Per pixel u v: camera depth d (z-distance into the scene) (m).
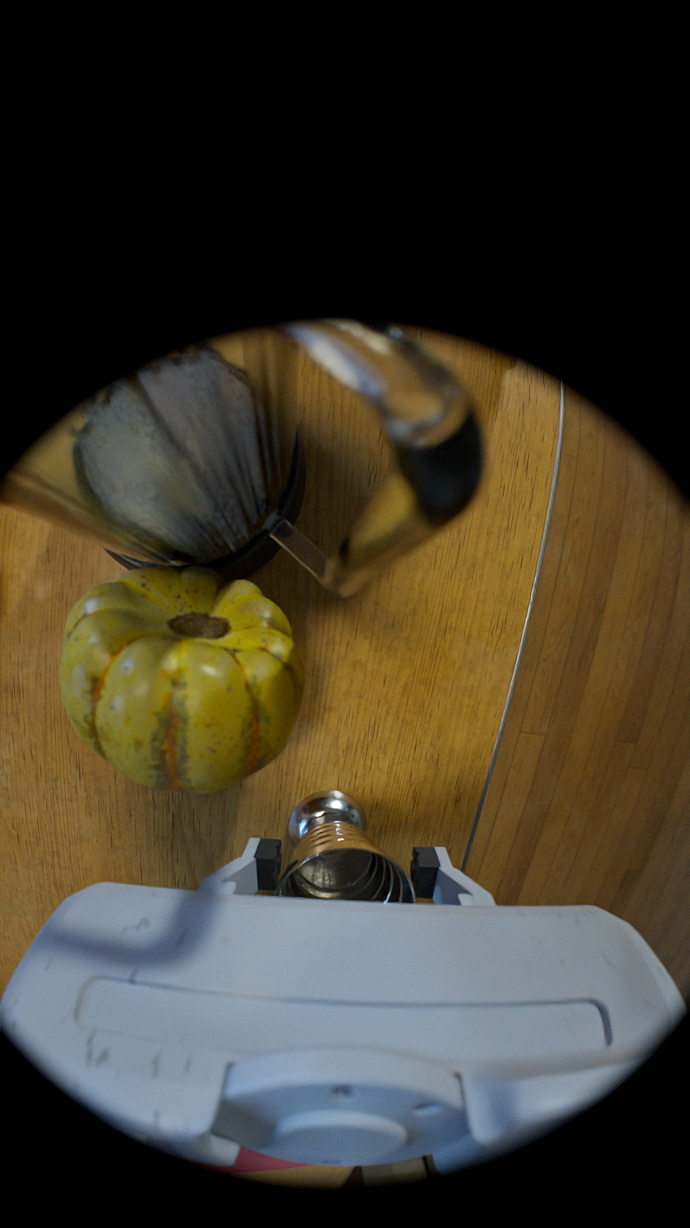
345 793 0.227
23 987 0.088
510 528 0.194
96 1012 0.088
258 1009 0.094
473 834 0.248
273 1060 0.072
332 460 0.175
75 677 0.113
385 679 0.211
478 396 0.171
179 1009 0.092
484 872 1.149
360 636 0.202
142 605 0.129
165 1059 0.077
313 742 0.217
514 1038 0.087
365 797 0.231
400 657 0.208
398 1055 0.072
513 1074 0.071
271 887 0.168
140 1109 0.066
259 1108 0.072
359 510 0.184
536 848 1.147
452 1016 0.093
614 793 1.124
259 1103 0.071
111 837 0.220
